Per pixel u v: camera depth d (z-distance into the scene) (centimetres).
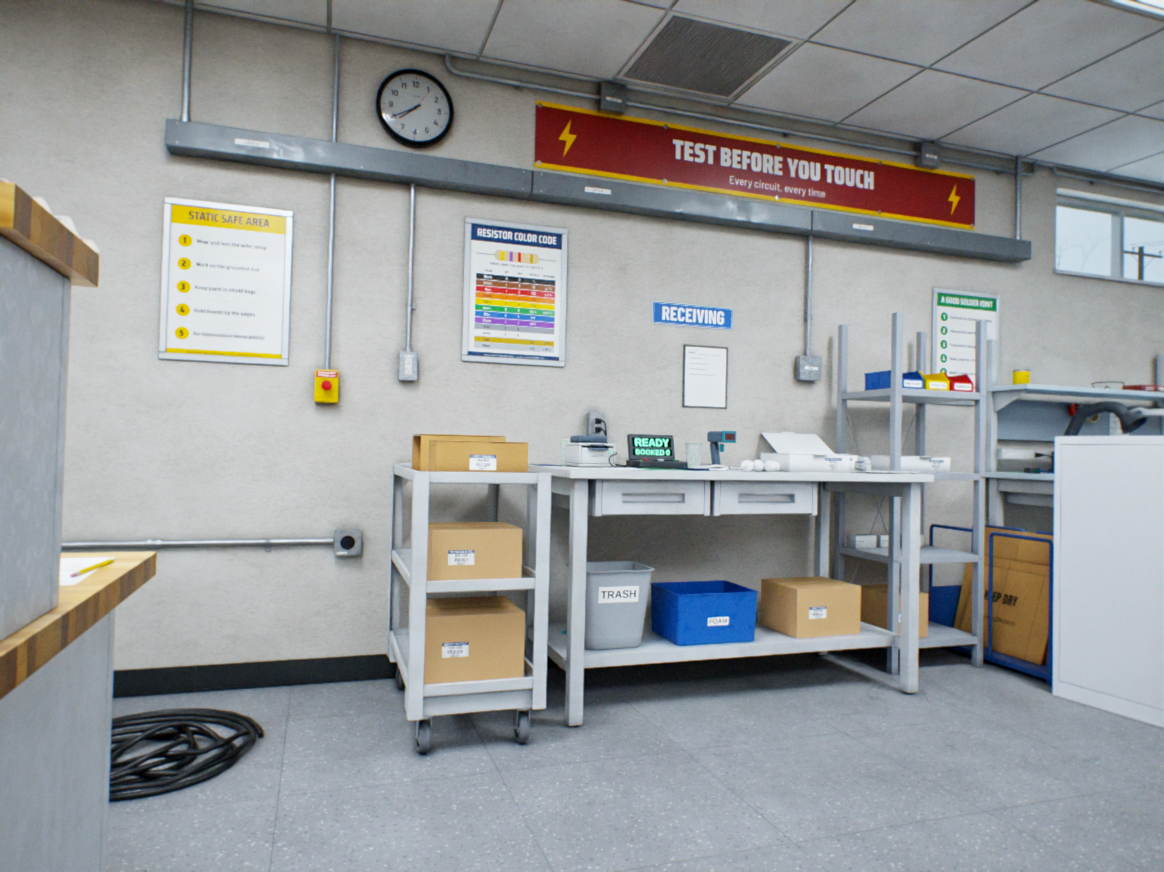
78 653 118.8
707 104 375.2
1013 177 436.8
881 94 360.0
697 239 372.3
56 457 94.1
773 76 345.3
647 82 355.2
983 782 233.2
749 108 377.9
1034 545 374.1
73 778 118.2
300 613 312.5
